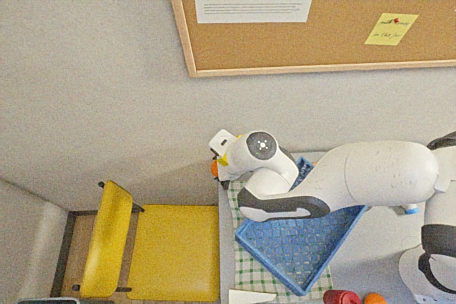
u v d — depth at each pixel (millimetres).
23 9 512
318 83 739
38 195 1387
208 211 1252
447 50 639
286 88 751
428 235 396
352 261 905
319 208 509
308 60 647
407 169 390
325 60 649
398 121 929
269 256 914
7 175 1157
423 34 594
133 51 613
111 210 953
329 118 892
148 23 552
